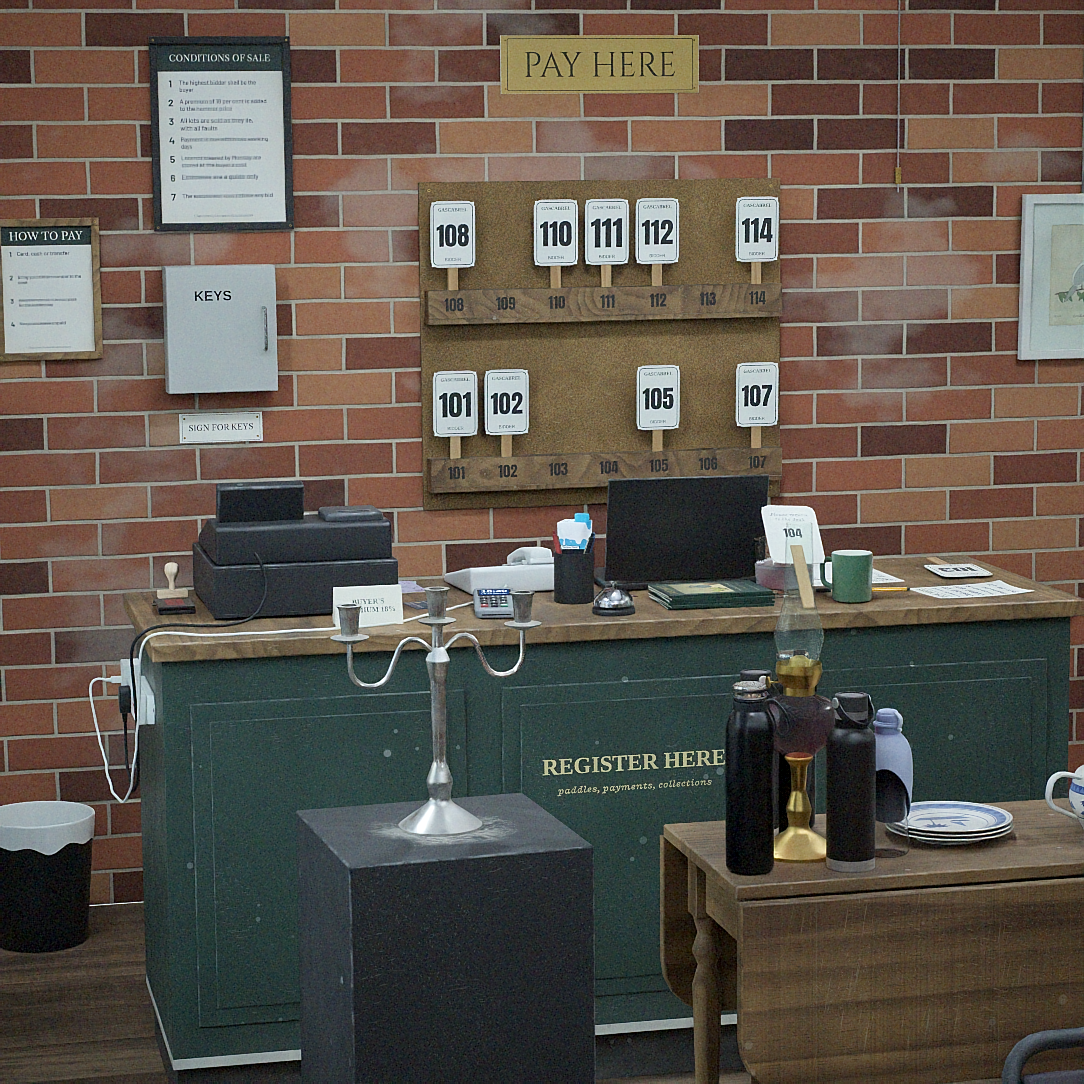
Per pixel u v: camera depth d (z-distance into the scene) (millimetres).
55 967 6269
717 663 5377
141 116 6568
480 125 6752
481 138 6757
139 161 6581
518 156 6783
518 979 3970
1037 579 7237
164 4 6546
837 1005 4131
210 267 6569
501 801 4257
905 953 4145
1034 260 7096
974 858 4241
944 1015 4173
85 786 6746
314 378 6742
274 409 6730
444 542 6868
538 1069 3997
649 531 5618
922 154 7015
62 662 6695
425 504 6832
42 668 6686
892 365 7070
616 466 6879
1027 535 7214
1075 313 7148
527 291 6771
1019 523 7205
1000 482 7178
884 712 4232
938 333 7087
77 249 6569
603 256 6809
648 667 5347
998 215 7082
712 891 4402
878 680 5450
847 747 4139
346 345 6749
